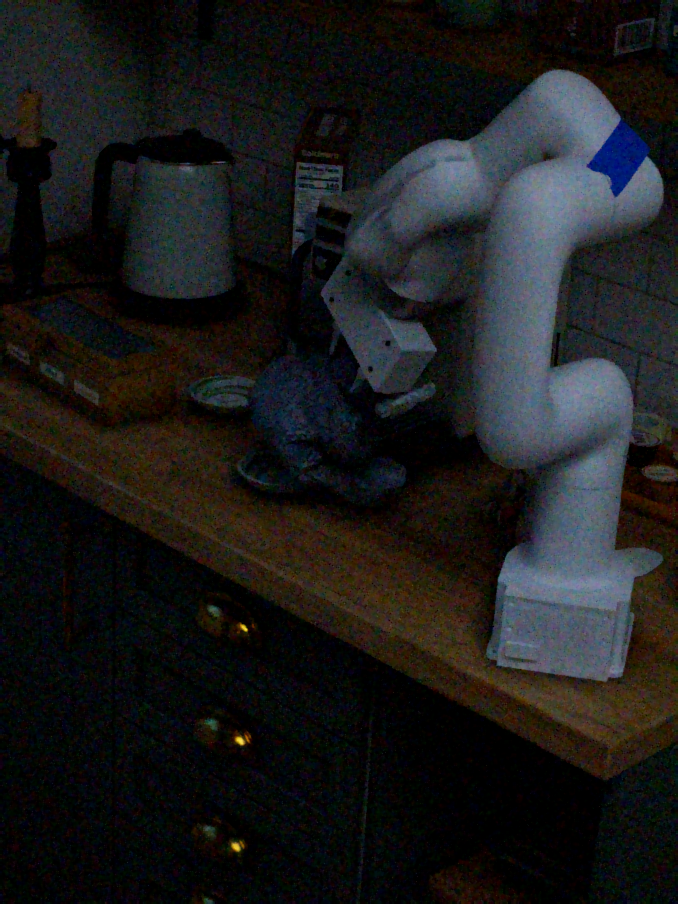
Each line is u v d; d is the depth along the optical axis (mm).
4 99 2879
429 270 1980
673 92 2173
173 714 2381
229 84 2935
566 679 1924
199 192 2685
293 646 2191
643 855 1933
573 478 1892
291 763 2243
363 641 2024
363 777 2172
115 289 2779
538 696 1892
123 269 2759
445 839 2284
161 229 2696
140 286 2731
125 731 2448
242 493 2259
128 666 2409
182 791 2408
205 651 2292
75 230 3052
